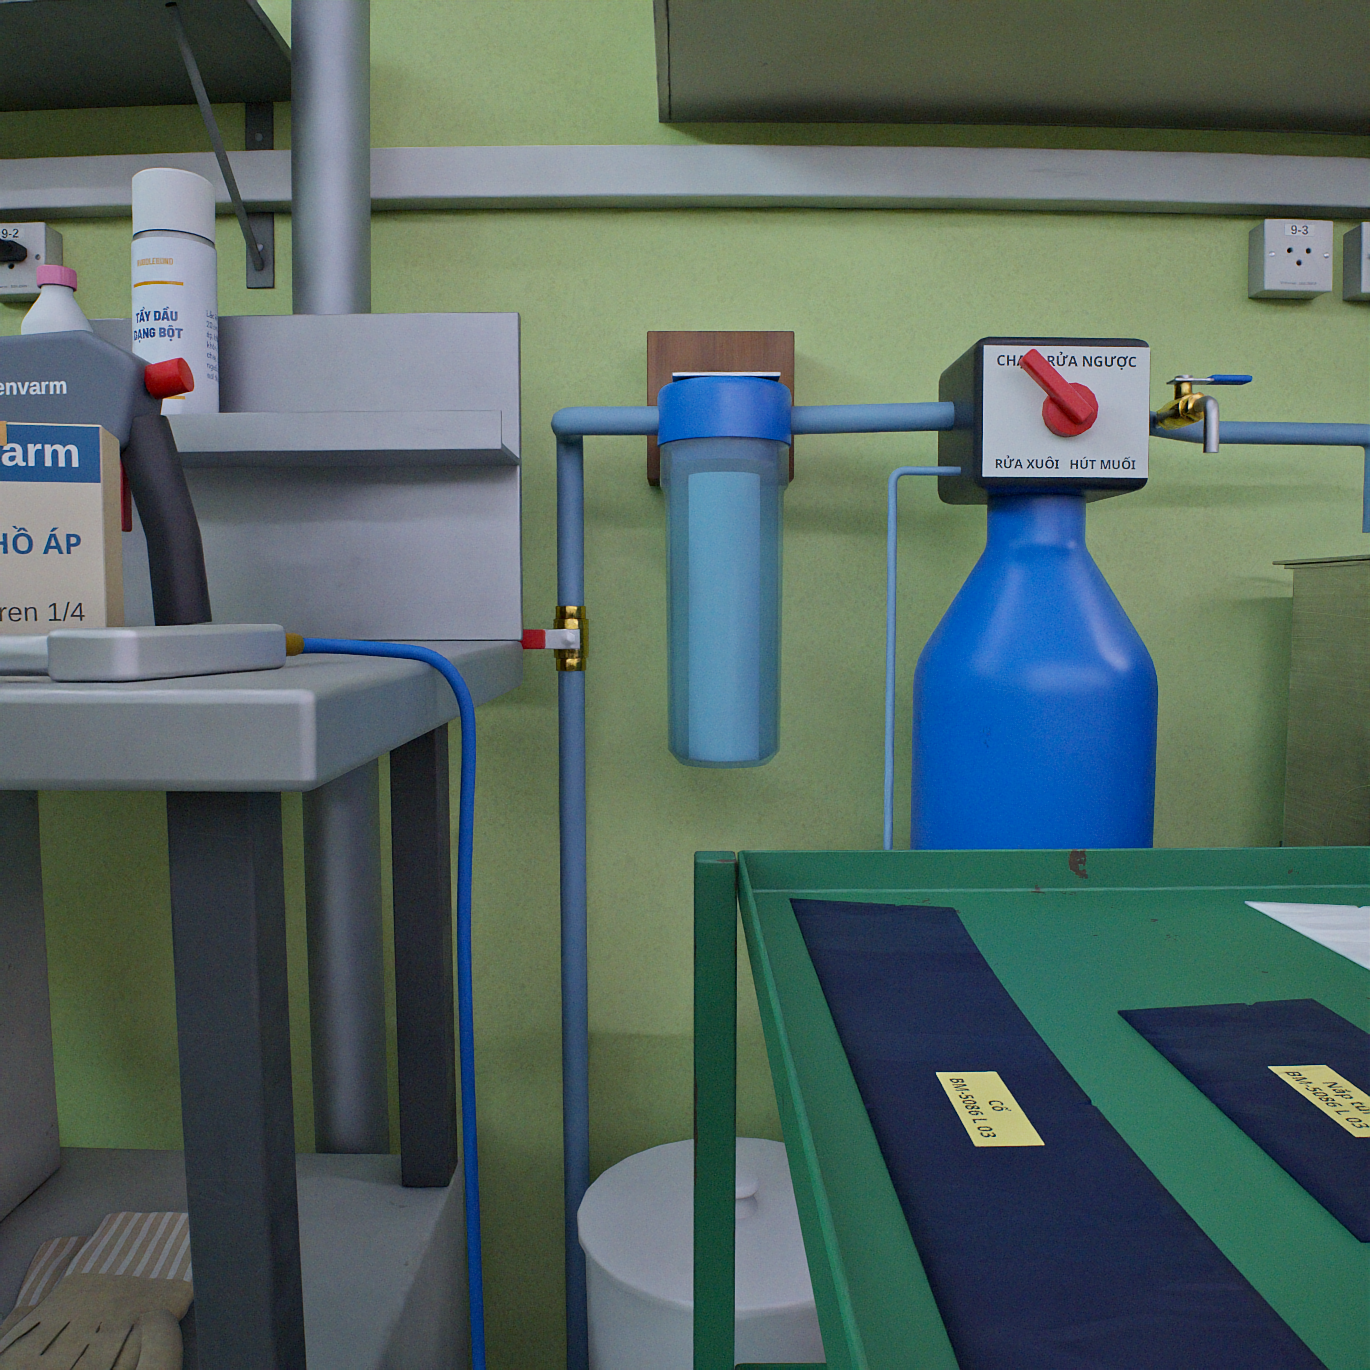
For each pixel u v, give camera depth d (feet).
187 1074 1.625
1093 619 2.777
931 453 3.593
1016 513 2.894
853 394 3.579
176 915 1.607
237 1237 1.644
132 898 3.707
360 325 3.029
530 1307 3.811
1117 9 2.789
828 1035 1.423
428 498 3.064
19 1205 2.793
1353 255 3.478
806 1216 0.941
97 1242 2.503
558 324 3.565
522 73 3.506
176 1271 2.406
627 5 3.489
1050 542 2.866
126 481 2.205
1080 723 2.706
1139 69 3.112
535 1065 3.746
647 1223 2.824
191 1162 1.635
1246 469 3.593
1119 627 2.808
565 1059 3.415
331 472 3.059
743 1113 3.757
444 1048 2.906
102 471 1.834
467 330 3.030
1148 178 3.414
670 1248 2.711
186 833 1.598
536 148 3.412
